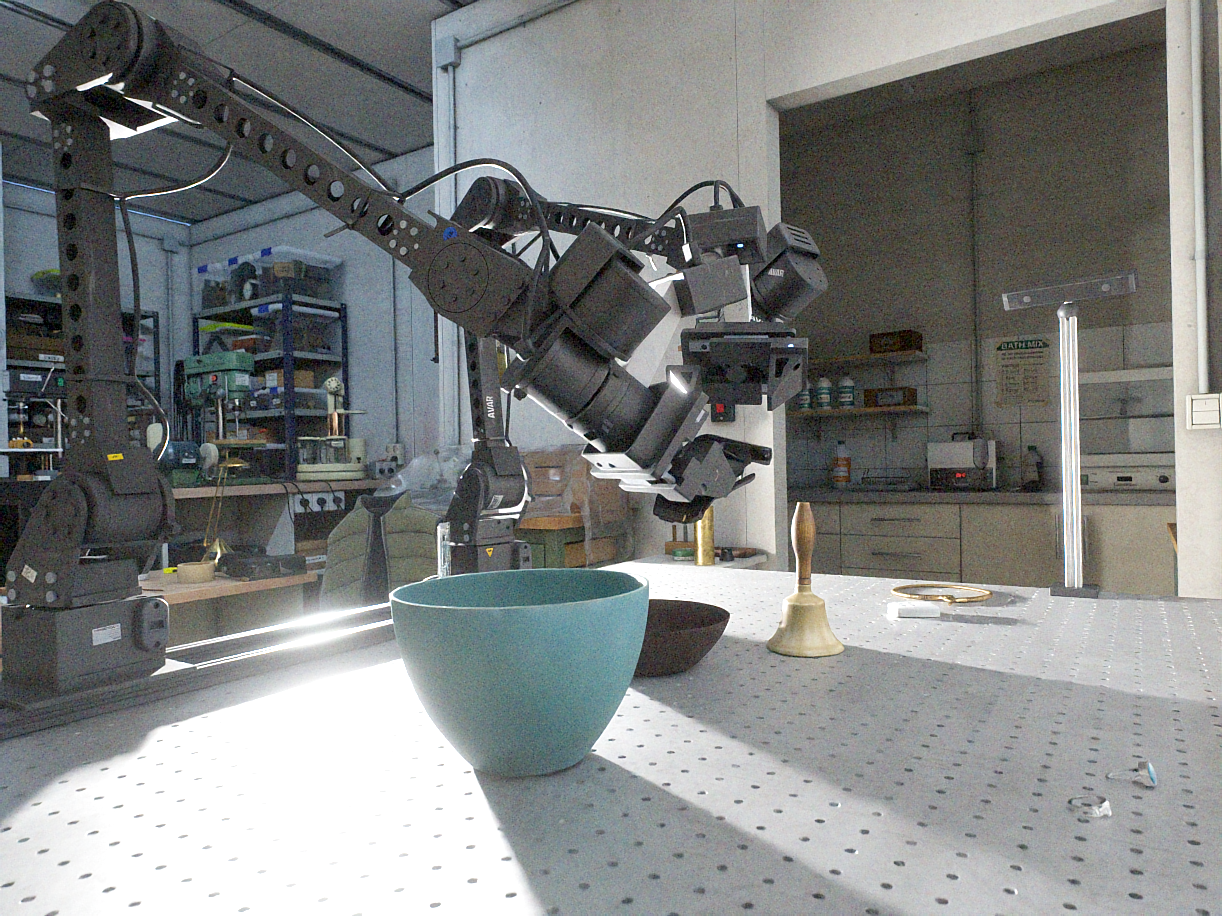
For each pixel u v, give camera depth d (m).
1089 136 3.461
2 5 2.867
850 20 2.154
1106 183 3.429
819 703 0.674
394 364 4.354
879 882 0.391
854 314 4.029
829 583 1.301
